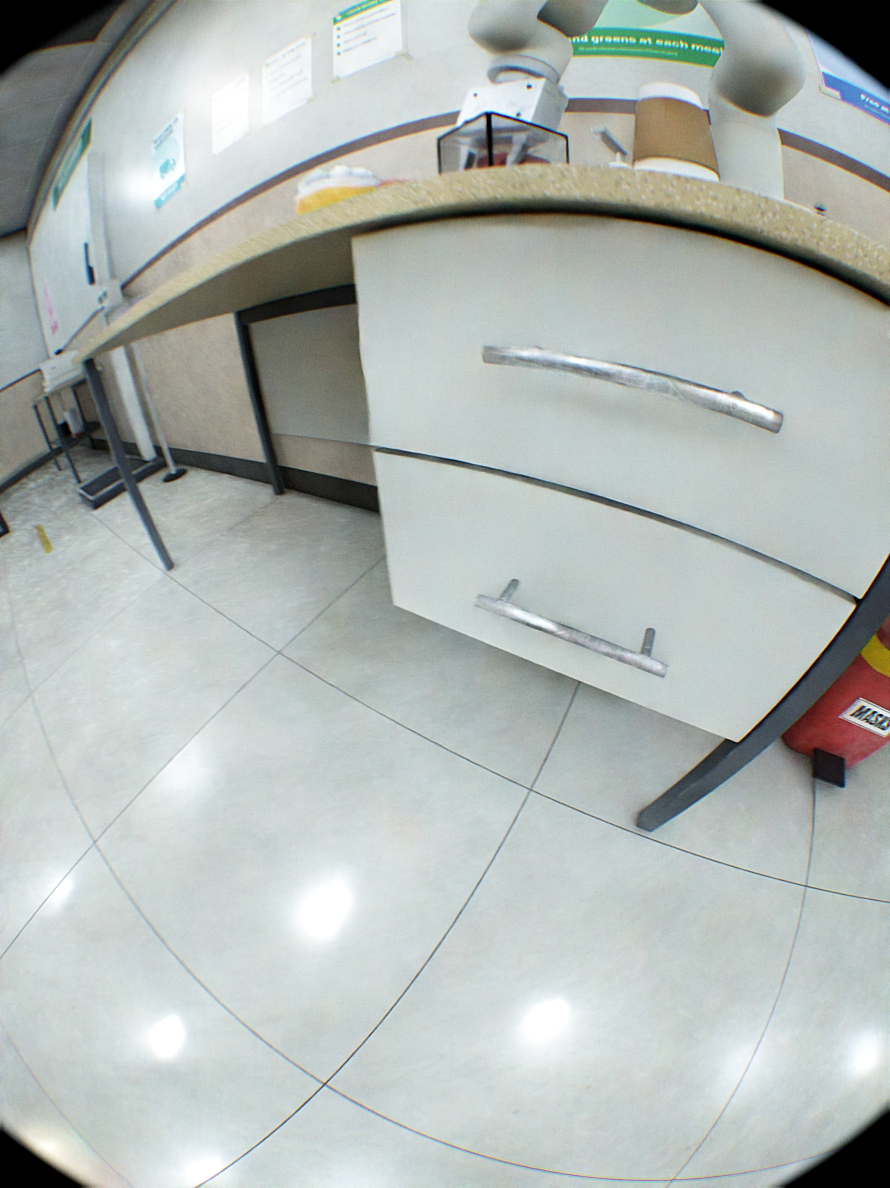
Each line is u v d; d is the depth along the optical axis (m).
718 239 0.109
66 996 0.215
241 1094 0.189
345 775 0.628
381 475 0.357
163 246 0.900
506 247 0.175
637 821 0.526
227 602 0.969
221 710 0.723
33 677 0.759
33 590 1.080
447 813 0.575
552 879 0.481
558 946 0.400
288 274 0.387
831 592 0.184
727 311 0.135
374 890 0.482
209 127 0.463
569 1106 0.188
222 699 0.743
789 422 0.150
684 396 0.152
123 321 0.383
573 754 0.638
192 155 0.559
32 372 2.320
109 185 0.702
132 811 0.538
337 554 1.101
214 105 0.386
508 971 0.379
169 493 1.561
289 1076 0.234
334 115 0.415
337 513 1.275
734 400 0.138
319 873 0.498
